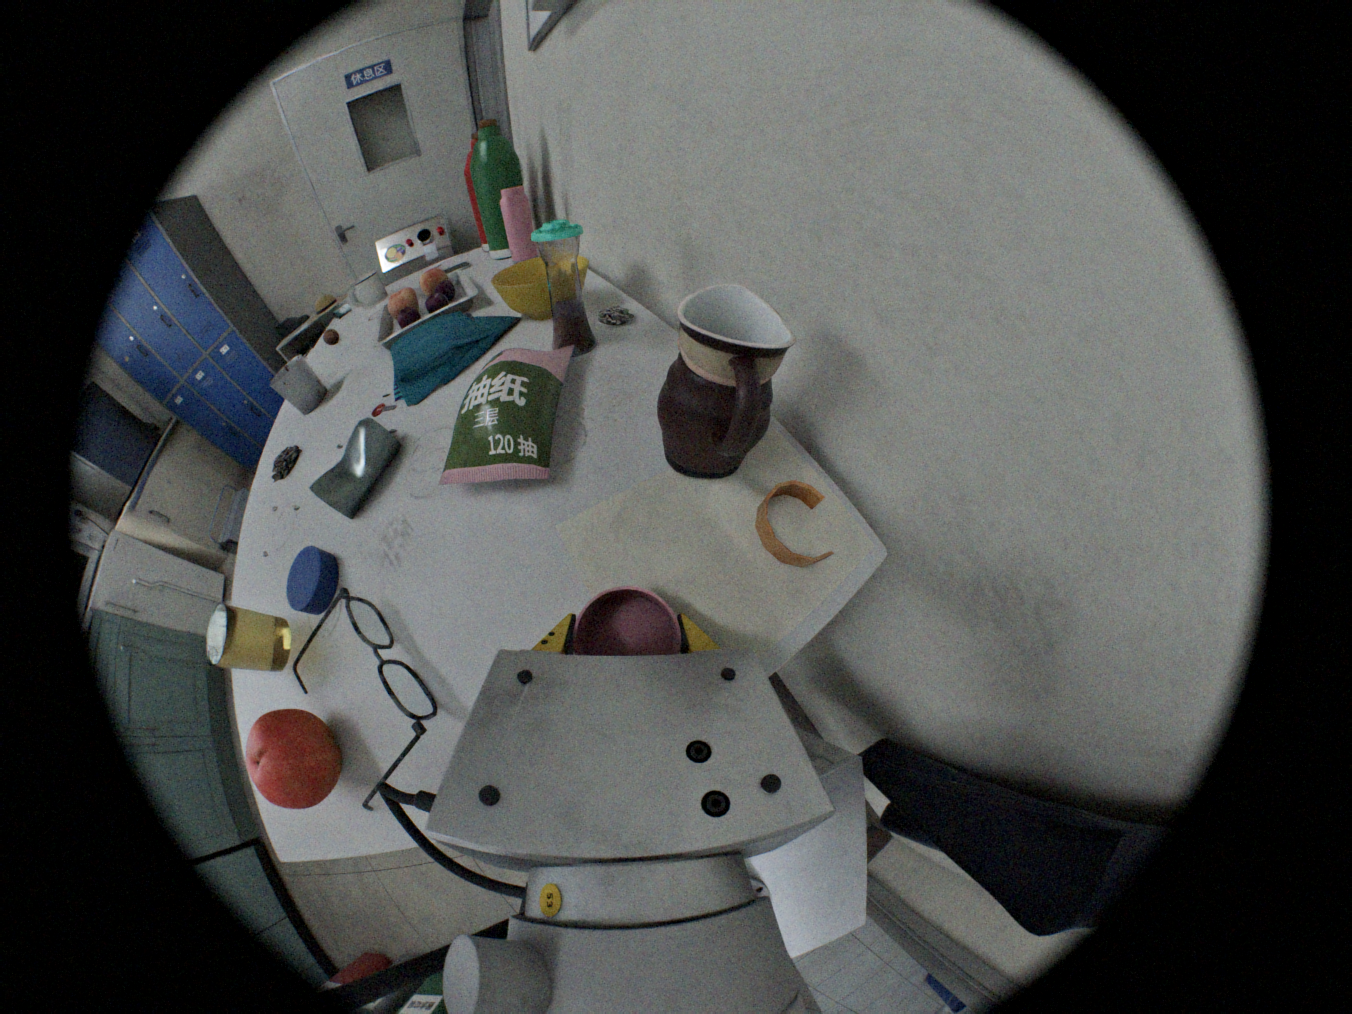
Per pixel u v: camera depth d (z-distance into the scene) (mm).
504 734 65
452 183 782
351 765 93
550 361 243
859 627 338
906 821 214
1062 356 60
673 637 181
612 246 397
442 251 905
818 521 235
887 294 142
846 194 113
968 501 157
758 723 80
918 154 57
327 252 632
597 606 181
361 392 274
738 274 244
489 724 67
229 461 673
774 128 104
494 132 245
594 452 248
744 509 234
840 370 215
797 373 259
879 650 314
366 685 130
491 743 61
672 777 61
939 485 177
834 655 421
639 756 67
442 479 194
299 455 215
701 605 195
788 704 733
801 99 72
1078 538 78
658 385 296
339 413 254
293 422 242
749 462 257
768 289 228
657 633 182
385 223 730
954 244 82
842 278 163
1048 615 103
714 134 139
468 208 975
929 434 169
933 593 213
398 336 312
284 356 724
